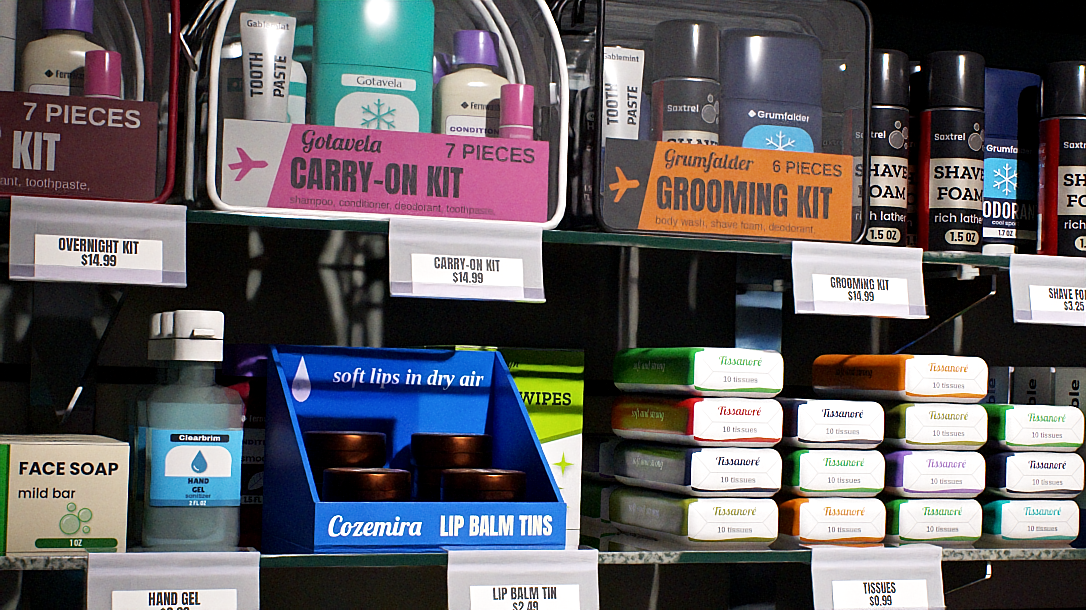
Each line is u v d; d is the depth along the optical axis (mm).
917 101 1063
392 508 899
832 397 1080
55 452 847
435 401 1010
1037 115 1090
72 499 849
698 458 958
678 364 974
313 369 986
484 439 976
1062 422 1036
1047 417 1032
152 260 841
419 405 1007
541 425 1046
